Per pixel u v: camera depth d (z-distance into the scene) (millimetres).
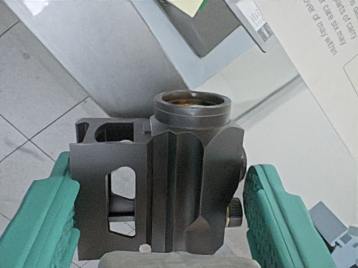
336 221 218
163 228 152
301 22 164
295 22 164
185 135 134
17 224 110
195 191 140
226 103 140
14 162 1184
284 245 114
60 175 134
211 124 135
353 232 205
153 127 140
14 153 1168
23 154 1178
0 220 1284
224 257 66
